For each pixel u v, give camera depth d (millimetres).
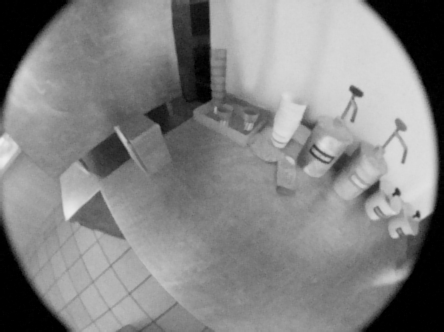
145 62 371
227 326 166
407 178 209
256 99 565
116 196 344
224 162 418
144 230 293
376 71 173
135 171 398
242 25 354
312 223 296
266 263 250
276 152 430
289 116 344
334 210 311
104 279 760
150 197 347
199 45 2444
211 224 308
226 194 355
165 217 316
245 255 264
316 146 320
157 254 261
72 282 637
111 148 522
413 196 195
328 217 301
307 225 295
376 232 242
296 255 253
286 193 348
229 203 340
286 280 221
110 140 556
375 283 147
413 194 192
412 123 142
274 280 224
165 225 304
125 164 416
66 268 705
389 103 185
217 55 366
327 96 339
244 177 386
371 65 176
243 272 241
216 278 234
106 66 281
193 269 245
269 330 151
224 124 493
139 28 272
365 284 159
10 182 421
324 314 148
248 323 168
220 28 419
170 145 465
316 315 152
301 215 312
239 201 343
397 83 135
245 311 186
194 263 254
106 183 369
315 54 284
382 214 226
